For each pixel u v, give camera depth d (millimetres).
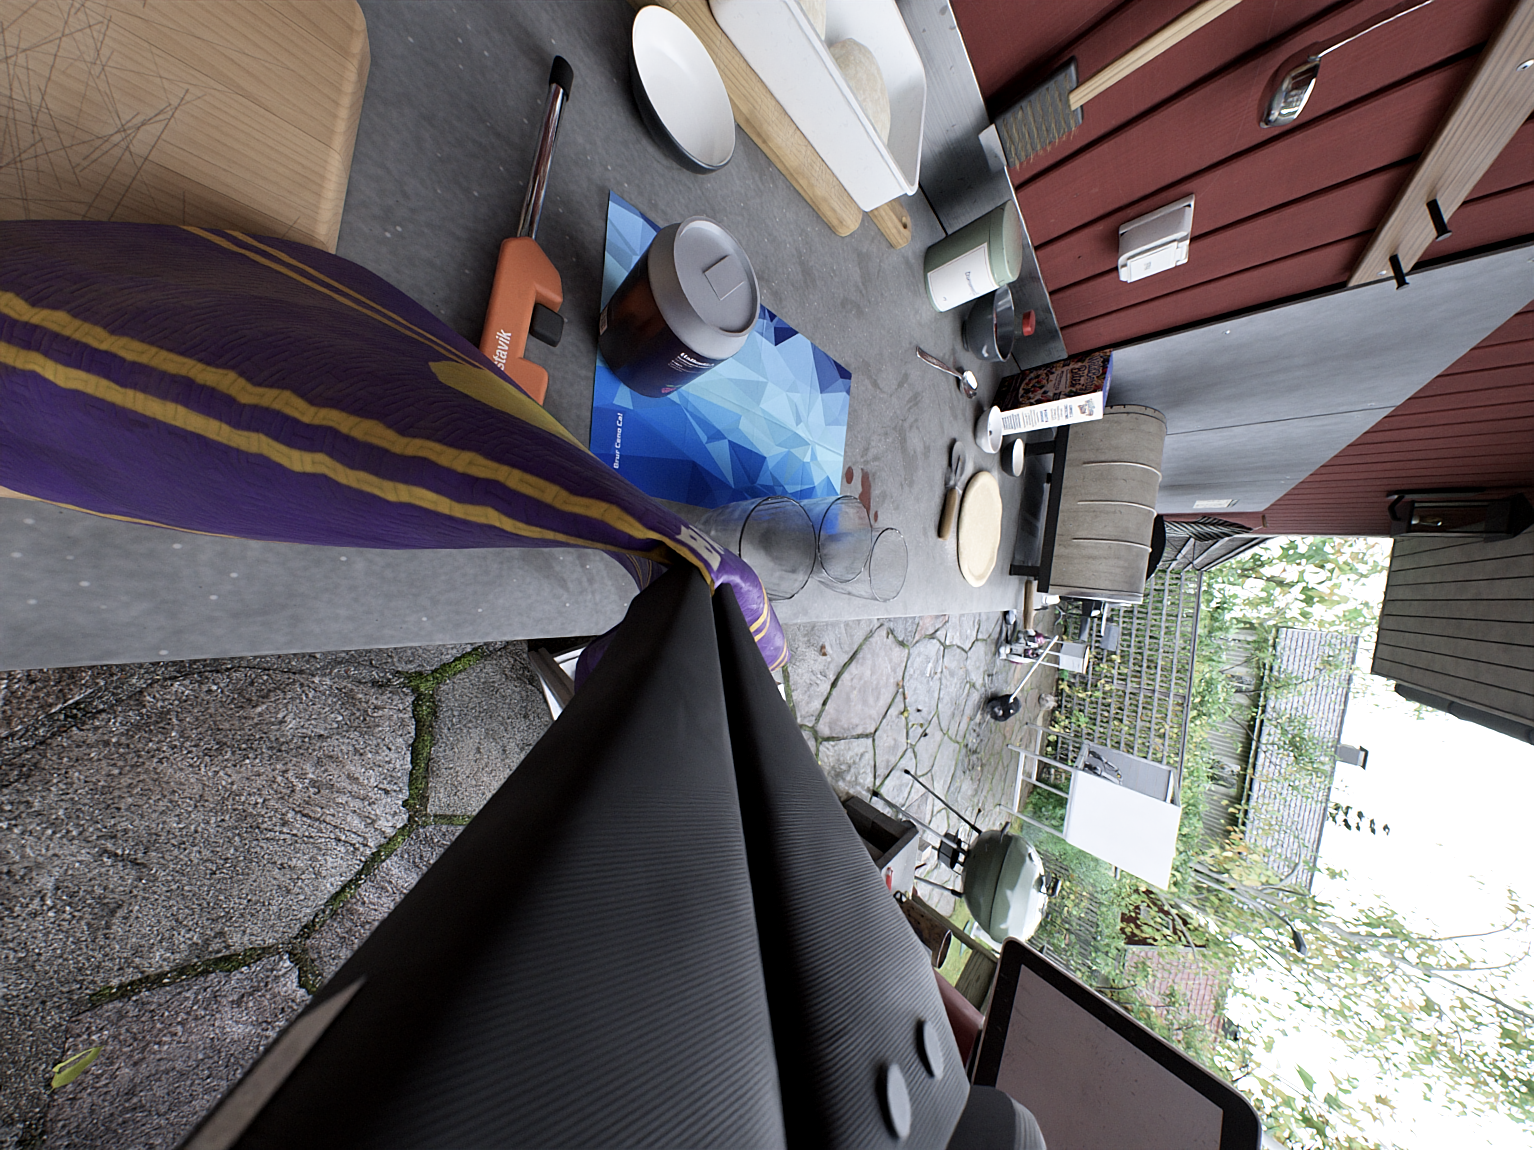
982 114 431
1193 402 987
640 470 284
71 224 88
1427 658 1991
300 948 759
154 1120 645
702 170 268
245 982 710
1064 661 5232
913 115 376
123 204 123
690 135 275
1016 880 1915
